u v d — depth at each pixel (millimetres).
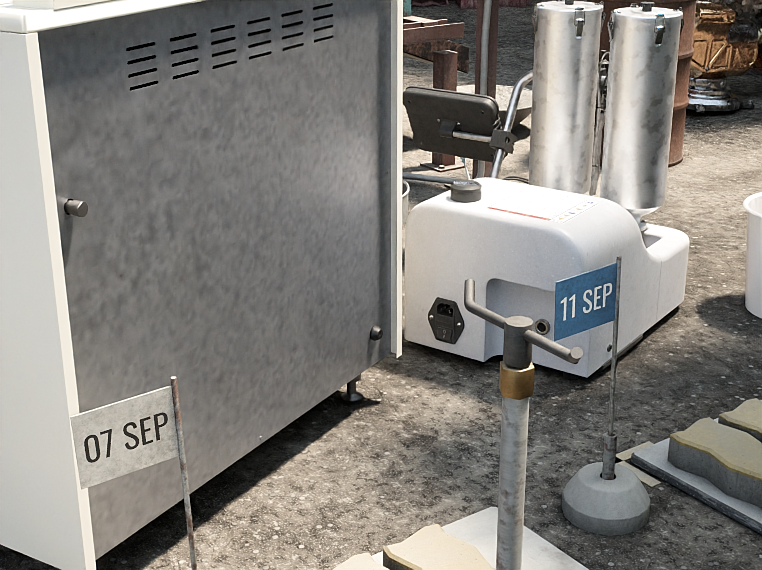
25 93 1434
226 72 1782
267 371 2032
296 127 1970
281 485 2119
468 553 1781
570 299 1821
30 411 1630
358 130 2142
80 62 1521
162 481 1835
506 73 5667
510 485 925
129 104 1613
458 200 2501
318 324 2149
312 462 2196
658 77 2603
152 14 1619
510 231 2402
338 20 2019
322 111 2028
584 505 1978
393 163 2265
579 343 2455
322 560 1902
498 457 2211
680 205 3682
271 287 1995
